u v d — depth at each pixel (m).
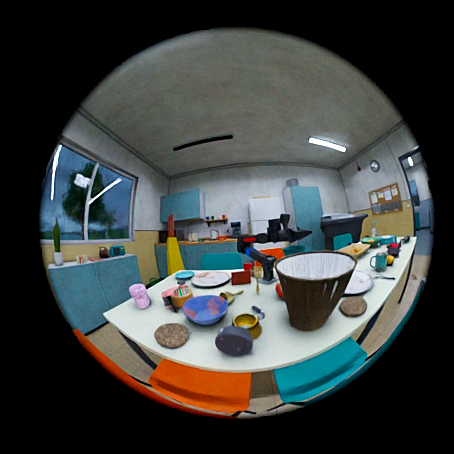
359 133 0.904
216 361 0.121
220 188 2.784
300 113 1.070
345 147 1.552
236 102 0.988
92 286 0.375
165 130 1.238
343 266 0.221
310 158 2.398
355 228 1.120
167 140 1.486
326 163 2.505
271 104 1.000
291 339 0.166
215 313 0.321
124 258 1.026
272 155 2.420
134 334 0.127
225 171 2.813
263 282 0.568
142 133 1.074
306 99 0.753
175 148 1.720
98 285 0.469
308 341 0.138
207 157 2.324
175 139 1.530
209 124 1.374
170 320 0.258
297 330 0.192
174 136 1.448
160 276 2.072
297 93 0.695
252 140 1.886
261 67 0.381
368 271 0.287
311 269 0.325
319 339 0.127
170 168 2.430
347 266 0.201
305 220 2.166
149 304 0.322
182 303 0.350
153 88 0.401
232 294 0.424
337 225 1.327
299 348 0.126
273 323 0.250
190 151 1.990
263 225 2.051
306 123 1.261
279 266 0.313
